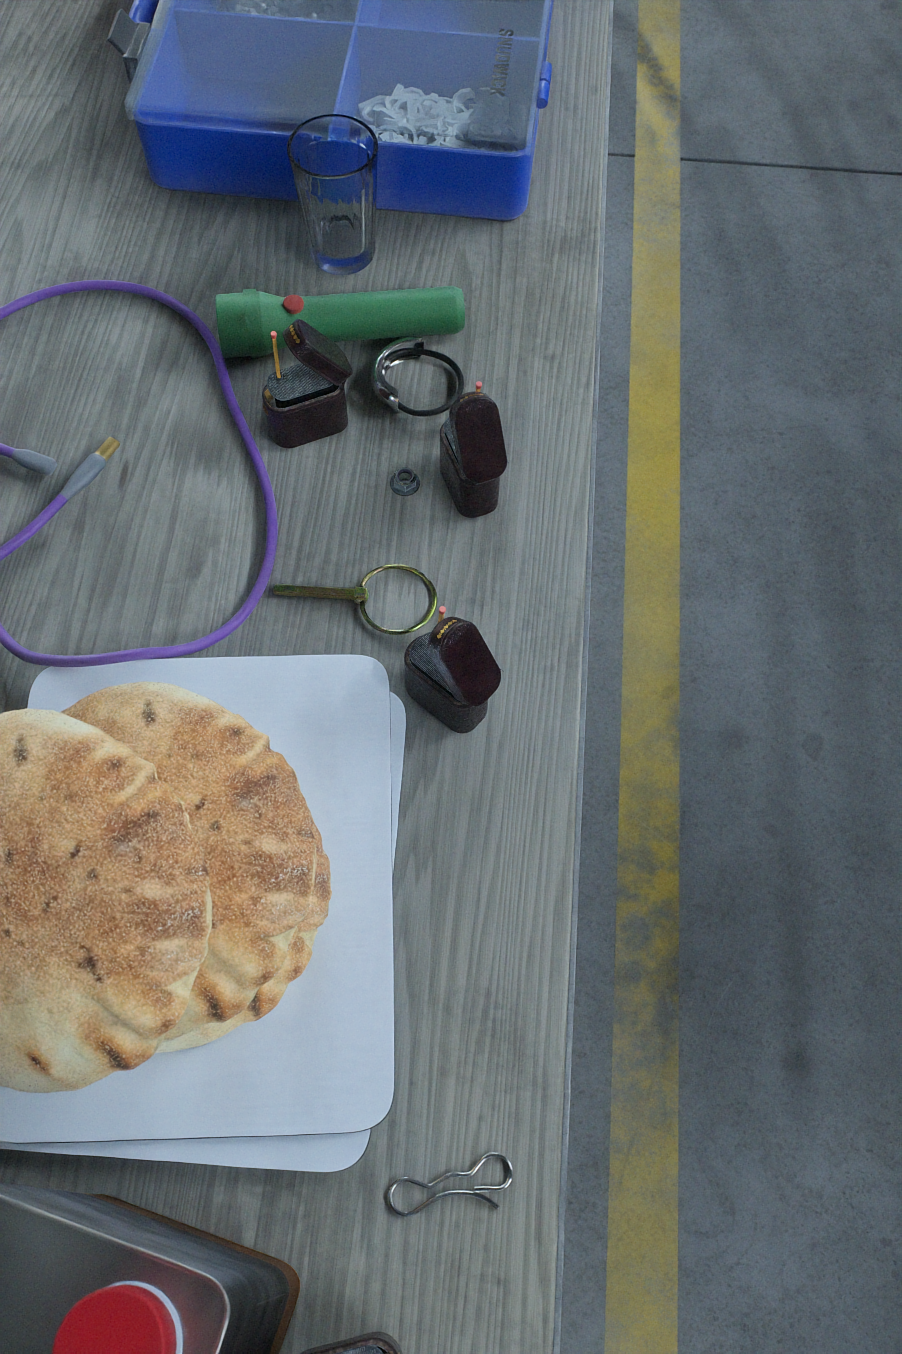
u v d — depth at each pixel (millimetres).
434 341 743
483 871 594
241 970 458
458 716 606
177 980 428
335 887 572
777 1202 1259
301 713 612
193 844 435
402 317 720
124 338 743
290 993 550
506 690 638
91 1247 348
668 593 1584
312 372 676
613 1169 1273
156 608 658
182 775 465
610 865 1420
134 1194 528
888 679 1531
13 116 830
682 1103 1303
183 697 487
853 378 1746
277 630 653
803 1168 1274
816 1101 1304
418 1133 540
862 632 1560
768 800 1457
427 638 602
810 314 1799
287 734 606
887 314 1800
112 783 434
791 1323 1210
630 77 2029
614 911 1396
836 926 1389
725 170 1932
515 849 599
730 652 1546
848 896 1405
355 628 654
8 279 764
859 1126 1293
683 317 1795
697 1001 1351
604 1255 1236
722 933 1385
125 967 423
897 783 1468
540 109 836
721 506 1646
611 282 1825
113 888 421
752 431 1702
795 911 1397
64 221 786
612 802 1455
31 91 841
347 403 721
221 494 692
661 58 2051
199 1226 523
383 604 660
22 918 424
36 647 647
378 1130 540
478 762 619
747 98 2008
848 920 1393
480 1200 528
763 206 1897
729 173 1929
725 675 1532
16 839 428
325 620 656
